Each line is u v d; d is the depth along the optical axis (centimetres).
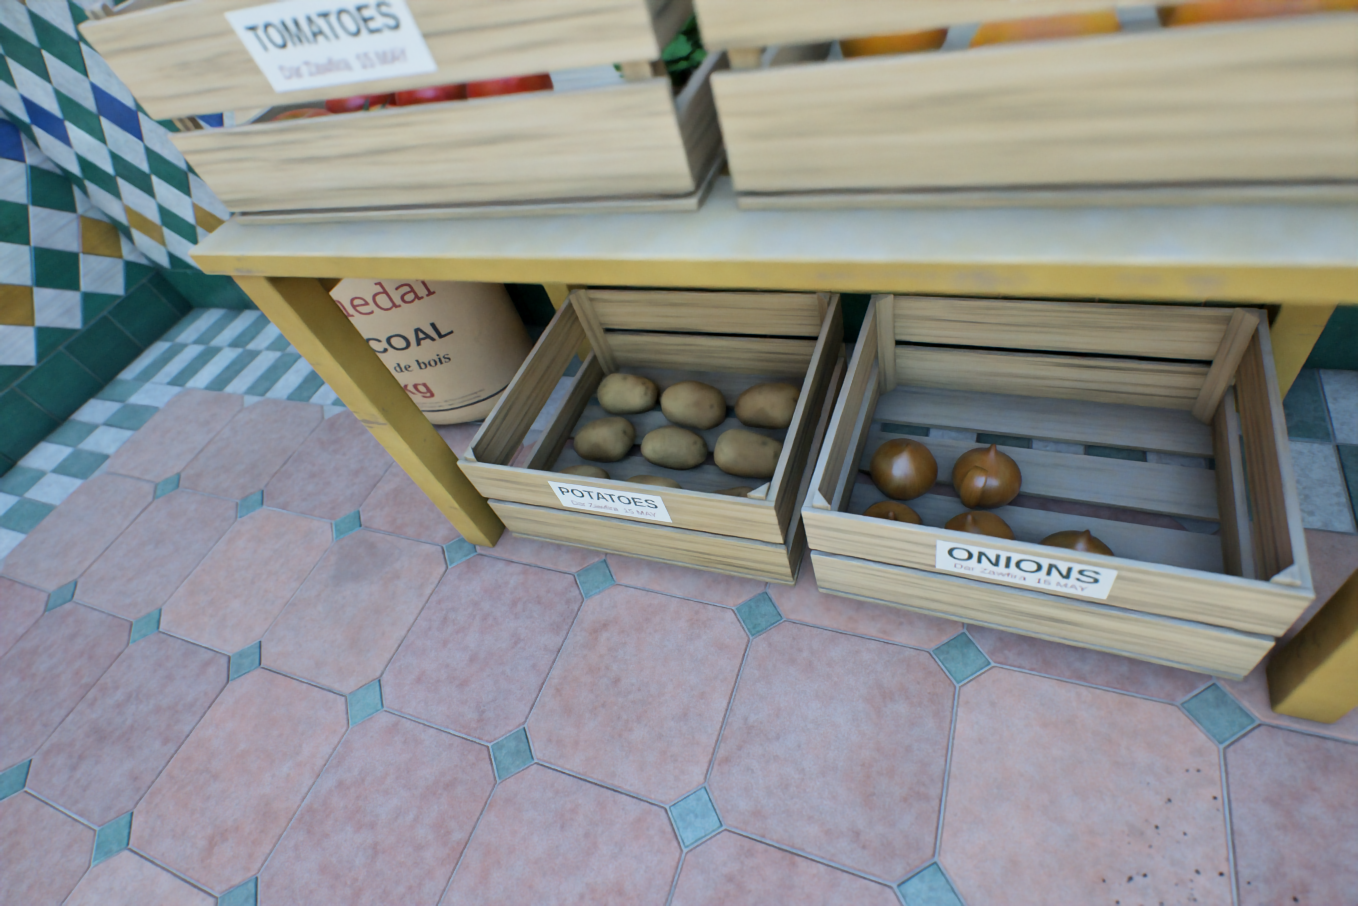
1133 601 53.9
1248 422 61.1
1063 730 58.0
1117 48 27.3
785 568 69.8
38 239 123.2
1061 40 28.1
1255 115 27.4
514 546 84.7
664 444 83.2
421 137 42.6
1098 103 29.0
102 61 99.9
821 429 78.4
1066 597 62.3
